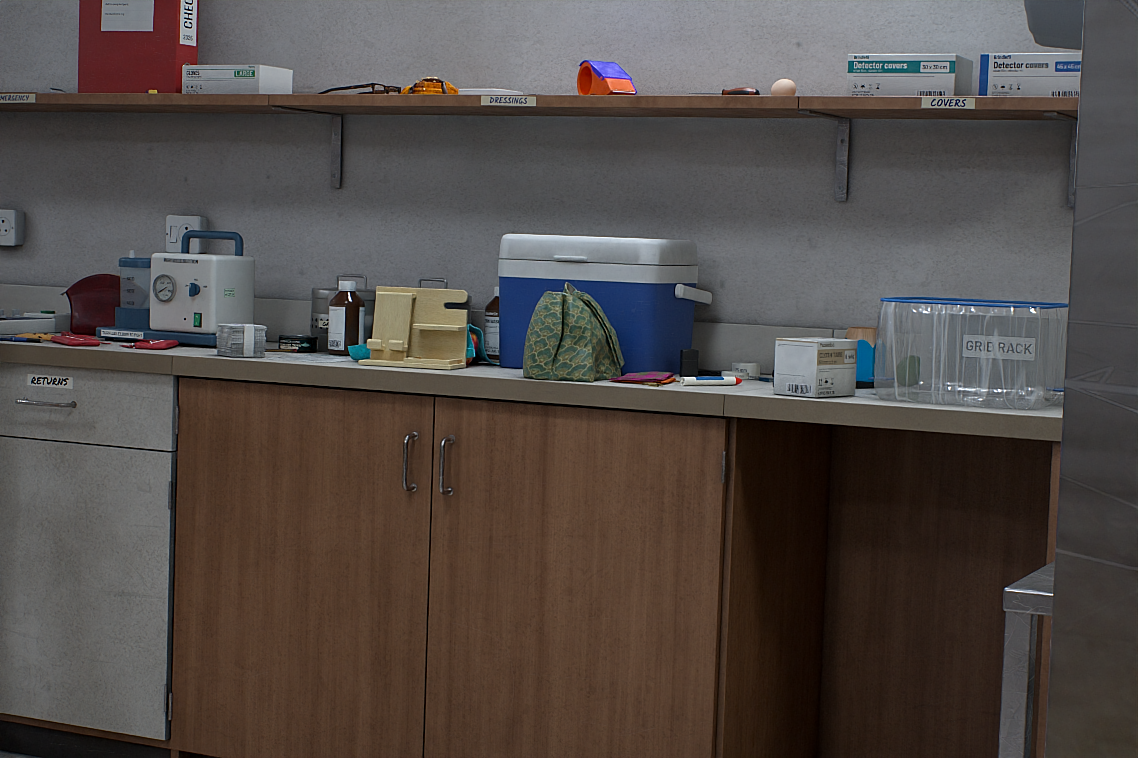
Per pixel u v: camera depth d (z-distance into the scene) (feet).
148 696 14.060
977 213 13.368
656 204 14.343
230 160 15.866
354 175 15.391
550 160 14.681
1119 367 0.724
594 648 12.576
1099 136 0.723
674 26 14.221
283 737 13.596
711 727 12.265
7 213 16.670
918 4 13.471
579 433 12.551
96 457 14.155
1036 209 13.201
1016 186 13.250
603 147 14.497
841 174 13.705
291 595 13.515
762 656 12.831
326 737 13.450
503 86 14.815
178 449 13.852
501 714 12.878
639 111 13.727
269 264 15.756
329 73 15.443
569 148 14.612
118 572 14.120
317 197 15.541
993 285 13.345
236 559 13.691
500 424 12.783
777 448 12.837
